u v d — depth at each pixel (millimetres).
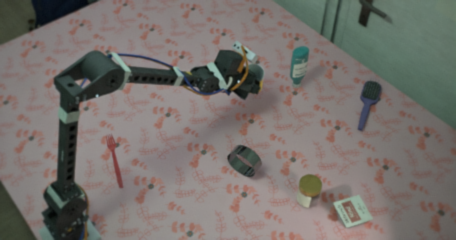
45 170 1623
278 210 1519
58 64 1930
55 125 1740
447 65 1776
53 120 1754
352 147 1664
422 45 1818
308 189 1466
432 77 1855
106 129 1726
